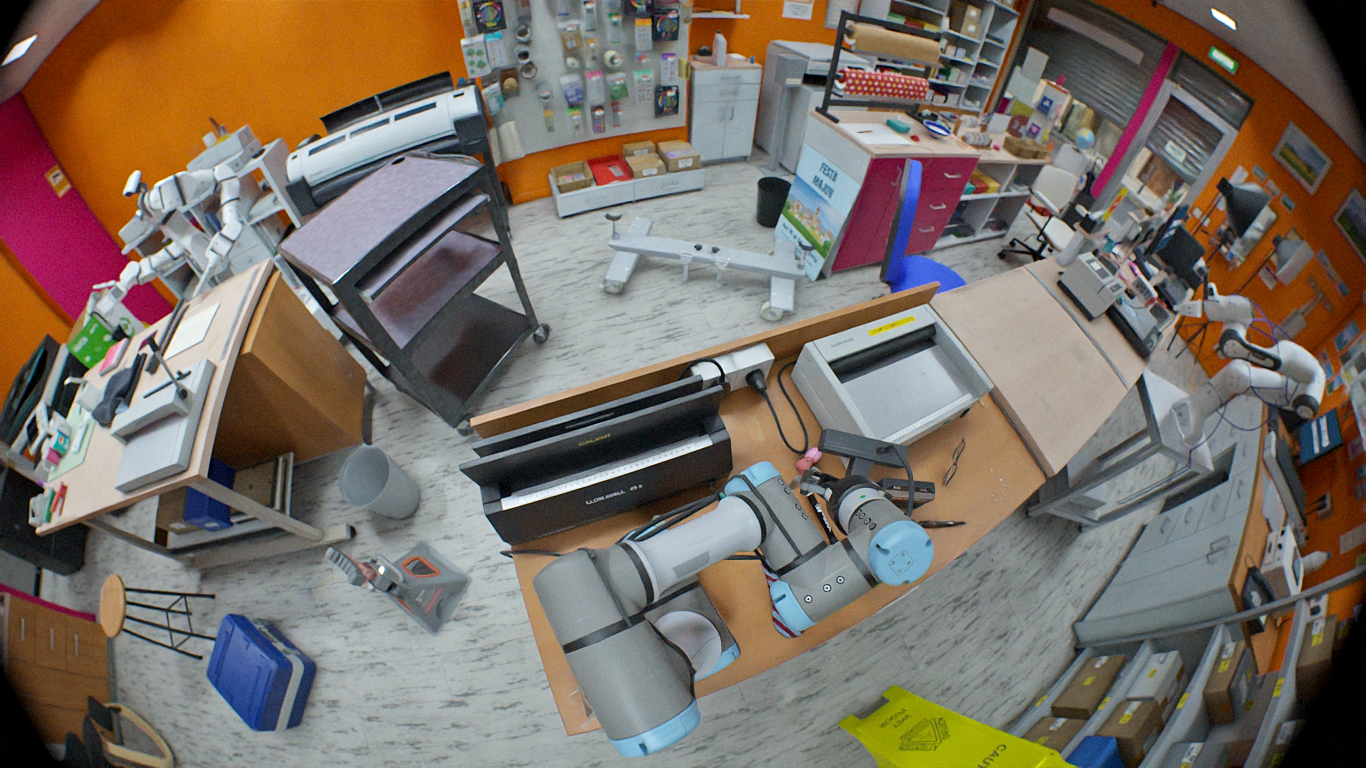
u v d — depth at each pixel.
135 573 1.000
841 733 1.045
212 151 1.390
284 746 0.785
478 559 1.452
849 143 1.794
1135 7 1.348
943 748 0.663
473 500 1.601
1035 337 0.937
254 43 1.292
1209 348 1.924
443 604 1.325
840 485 0.474
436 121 1.840
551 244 2.589
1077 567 1.289
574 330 2.153
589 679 0.240
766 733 1.072
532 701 1.135
